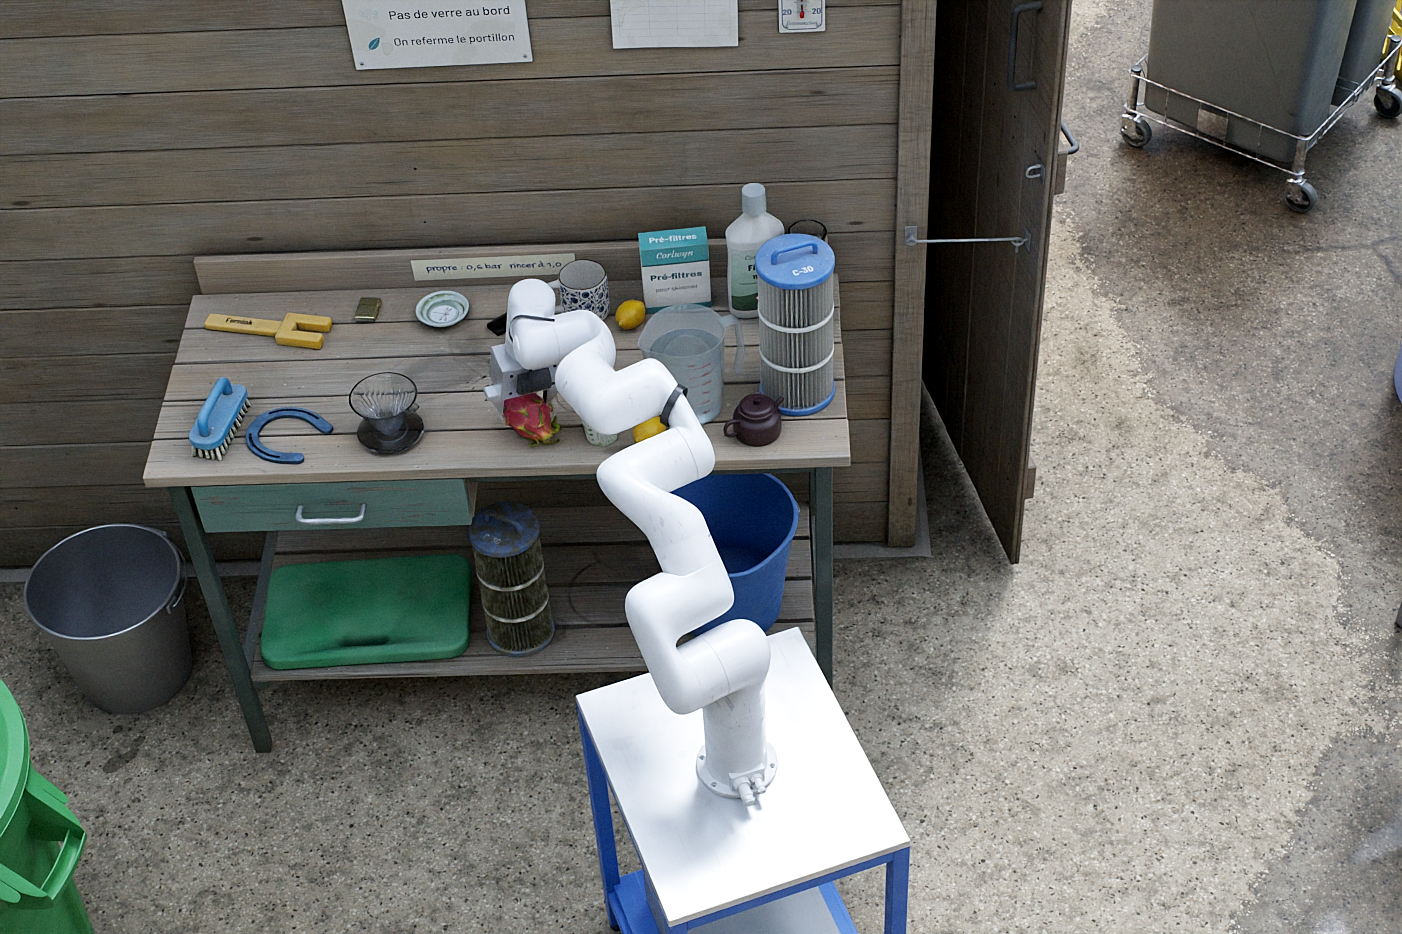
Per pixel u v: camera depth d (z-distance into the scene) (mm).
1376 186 5185
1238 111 5064
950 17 3955
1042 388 4733
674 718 3281
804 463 3490
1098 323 4878
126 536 4190
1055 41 3418
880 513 4333
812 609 4006
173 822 4003
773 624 3983
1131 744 4025
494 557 3767
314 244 3820
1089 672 4153
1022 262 3833
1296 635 4194
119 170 3700
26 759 3251
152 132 3639
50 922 3442
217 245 3823
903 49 3495
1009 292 3948
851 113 3603
